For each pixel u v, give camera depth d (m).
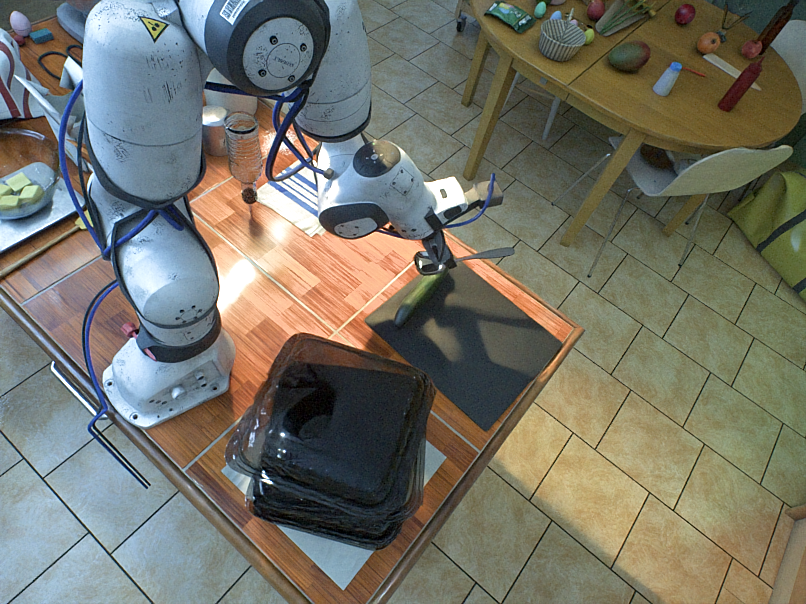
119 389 0.885
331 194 0.822
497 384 1.032
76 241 1.061
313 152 0.910
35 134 1.193
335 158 0.854
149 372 0.850
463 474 0.933
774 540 1.894
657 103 1.941
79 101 1.145
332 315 1.062
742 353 2.328
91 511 1.608
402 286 1.127
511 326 1.111
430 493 0.905
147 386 0.853
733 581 1.795
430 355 1.044
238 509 0.845
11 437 1.684
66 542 1.555
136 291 0.620
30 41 1.355
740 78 1.888
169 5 0.472
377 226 0.843
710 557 1.826
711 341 2.336
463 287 1.146
